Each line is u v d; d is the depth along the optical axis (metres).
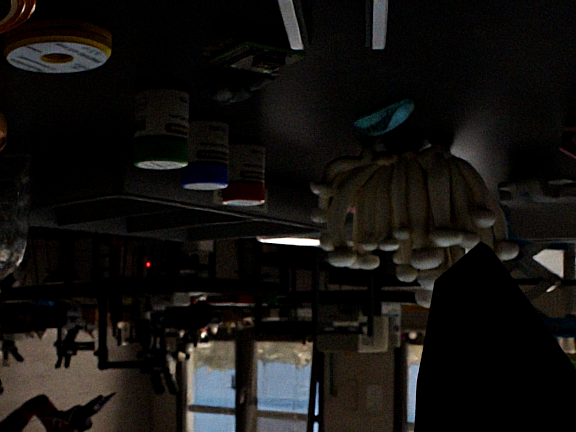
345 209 0.553
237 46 0.317
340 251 0.548
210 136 0.469
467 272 0.104
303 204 0.727
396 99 0.428
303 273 7.401
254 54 0.324
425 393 0.104
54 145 0.533
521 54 0.338
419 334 6.733
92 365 8.042
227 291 3.188
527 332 0.090
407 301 4.245
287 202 0.707
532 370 0.086
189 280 3.027
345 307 4.161
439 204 0.523
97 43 0.306
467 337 0.098
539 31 0.307
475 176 0.532
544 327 0.094
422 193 0.530
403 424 6.852
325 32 0.324
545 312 5.944
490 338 0.094
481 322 0.097
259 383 7.707
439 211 0.524
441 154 0.531
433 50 0.342
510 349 0.090
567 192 0.660
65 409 7.805
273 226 0.799
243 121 0.483
